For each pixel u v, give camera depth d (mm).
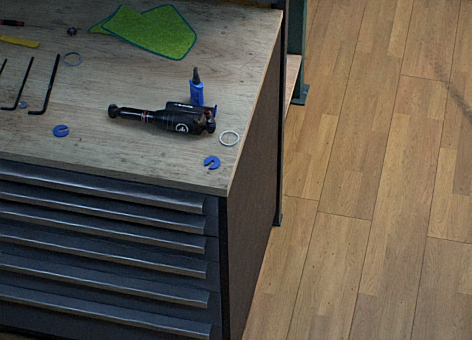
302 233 3438
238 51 2674
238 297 2889
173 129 2475
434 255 3376
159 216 2501
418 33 4045
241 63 2646
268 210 3210
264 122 2813
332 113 3778
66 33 2724
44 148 2470
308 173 3600
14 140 2487
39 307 2979
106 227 2576
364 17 4106
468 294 3279
